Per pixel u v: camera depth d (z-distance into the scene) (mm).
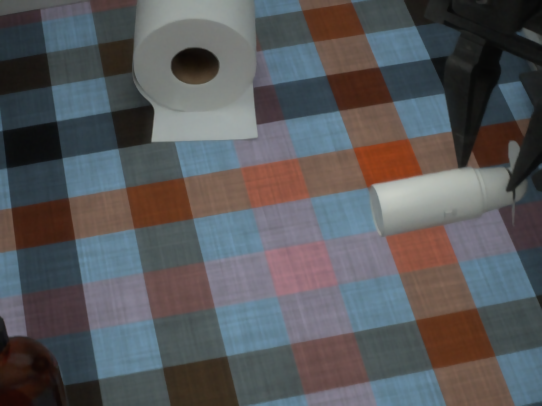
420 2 1588
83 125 1469
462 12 879
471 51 970
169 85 1449
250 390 1229
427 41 1541
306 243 1345
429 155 1419
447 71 974
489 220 1355
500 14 862
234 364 1250
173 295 1307
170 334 1276
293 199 1385
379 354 1251
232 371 1244
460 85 972
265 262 1330
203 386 1234
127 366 1252
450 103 983
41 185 1412
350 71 1511
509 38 957
